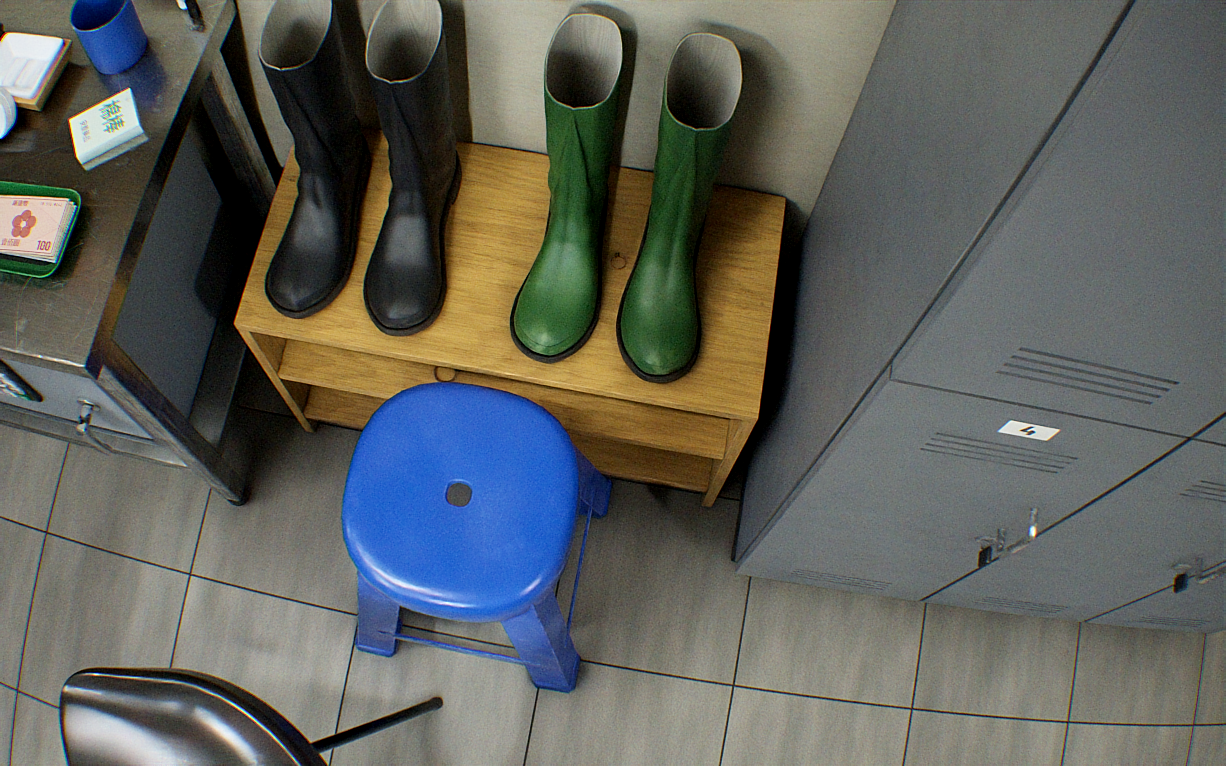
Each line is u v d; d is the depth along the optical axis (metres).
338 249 1.392
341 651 1.707
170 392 1.527
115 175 1.142
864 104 1.196
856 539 1.375
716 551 1.789
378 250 1.385
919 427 0.972
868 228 1.069
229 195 1.774
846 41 1.163
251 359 1.868
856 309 1.066
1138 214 0.586
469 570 1.295
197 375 1.625
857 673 1.727
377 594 1.411
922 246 0.830
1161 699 1.715
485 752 1.664
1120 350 0.752
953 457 1.030
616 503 1.810
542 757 1.665
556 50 1.184
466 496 1.804
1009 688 1.723
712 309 1.430
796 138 1.362
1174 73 0.462
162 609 1.712
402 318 1.363
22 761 1.593
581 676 1.712
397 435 1.347
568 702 1.697
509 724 1.681
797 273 1.558
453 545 1.306
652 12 1.182
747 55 1.224
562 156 1.227
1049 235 0.632
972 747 1.687
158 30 1.213
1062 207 0.601
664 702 1.703
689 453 1.566
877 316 0.961
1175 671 1.733
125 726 1.211
